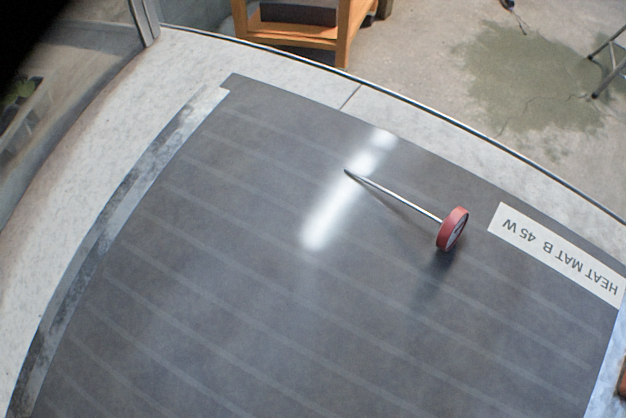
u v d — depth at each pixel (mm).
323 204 421
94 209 380
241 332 380
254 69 452
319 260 407
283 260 402
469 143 471
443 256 429
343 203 424
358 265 413
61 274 358
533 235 452
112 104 411
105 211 382
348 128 446
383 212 429
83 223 374
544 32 1736
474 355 412
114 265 369
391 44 1540
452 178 452
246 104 434
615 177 1565
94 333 351
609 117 1651
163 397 354
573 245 459
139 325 363
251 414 366
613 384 431
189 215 395
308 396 379
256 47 467
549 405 414
